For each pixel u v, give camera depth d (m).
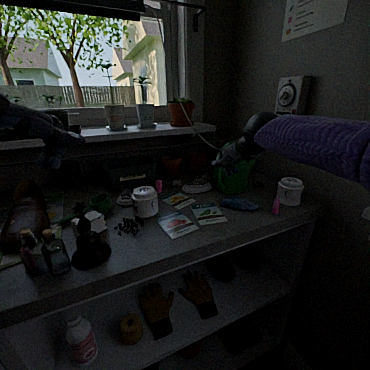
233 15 0.922
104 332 0.699
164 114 1.048
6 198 0.734
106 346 0.660
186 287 0.859
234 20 0.932
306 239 0.742
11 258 0.456
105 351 0.647
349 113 0.588
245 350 0.975
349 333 0.705
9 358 0.414
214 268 0.901
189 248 0.485
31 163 0.793
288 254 0.844
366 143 0.199
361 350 0.678
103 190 0.787
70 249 0.486
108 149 0.911
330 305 0.753
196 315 0.749
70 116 0.883
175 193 0.750
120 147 0.930
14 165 0.773
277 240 0.888
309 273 0.812
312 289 0.813
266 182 0.841
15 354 0.416
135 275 0.439
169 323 0.711
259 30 0.824
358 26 0.534
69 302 0.395
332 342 0.773
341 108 0.604
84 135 0.710
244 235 0.544
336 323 0.743
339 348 0.750
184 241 0.508
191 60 0.907
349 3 0.542
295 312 0.919
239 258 0.962
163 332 0.683
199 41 0.887
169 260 0.464
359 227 0.617
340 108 0.607
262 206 0.662
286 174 0.829
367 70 0.533
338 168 0.233
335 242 0.693
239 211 0.635
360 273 0.638
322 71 0.634
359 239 0.623
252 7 0.836
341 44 0.575
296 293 0.893
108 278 0.412
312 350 0.868
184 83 0.948
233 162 0.390
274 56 0.782
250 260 0.925
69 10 0.655
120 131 0.781
